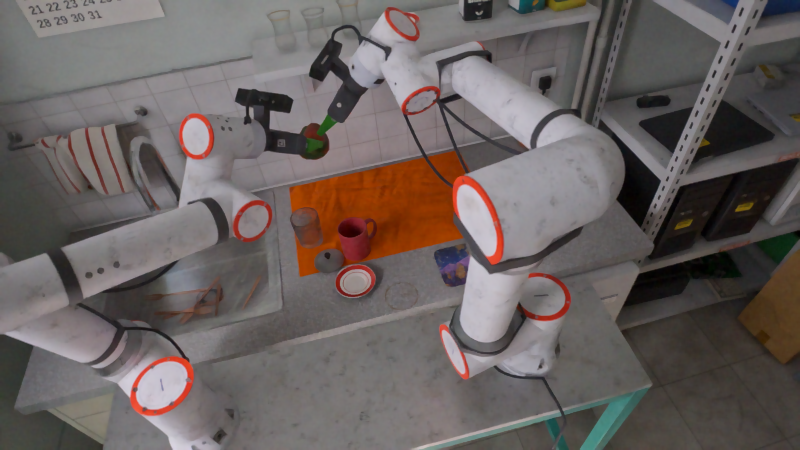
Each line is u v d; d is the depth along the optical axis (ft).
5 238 4.765
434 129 5.126
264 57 3.744
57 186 4.470
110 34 3.678
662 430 5.930
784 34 3.504
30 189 4.449
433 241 4.417
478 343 2.728
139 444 3.237
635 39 4.963
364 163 5.221
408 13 3.961
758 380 6.265
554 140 2.110
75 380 3.685
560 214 1.781
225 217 2.478
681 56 5.282
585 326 3.622
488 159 5.186
